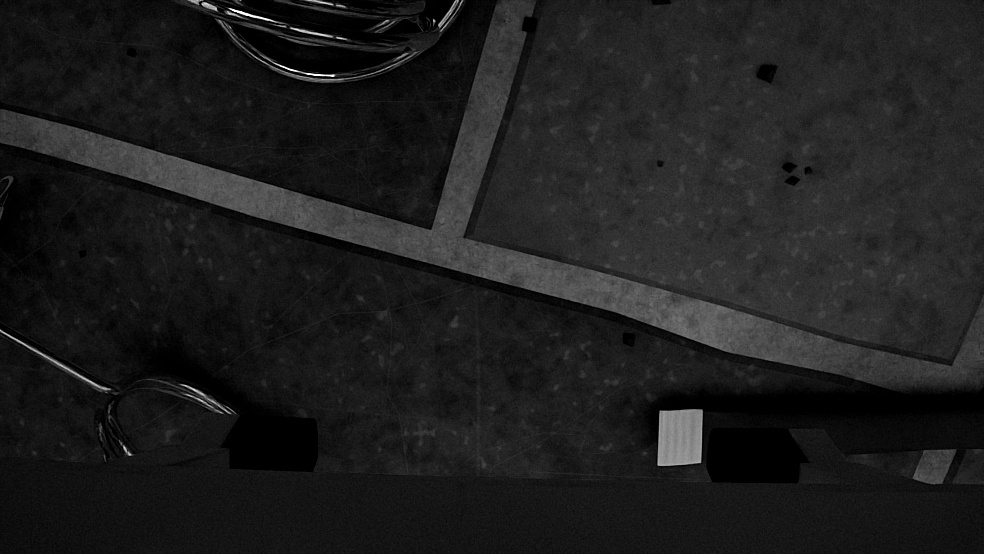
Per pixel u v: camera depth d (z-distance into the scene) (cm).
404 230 27.4
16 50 26.2
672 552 11.1
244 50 25.8
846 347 28.1
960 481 28.9
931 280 27.5
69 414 28.7
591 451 28.8
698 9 25.8
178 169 27.0
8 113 26.7
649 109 26.4
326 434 28.7
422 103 26.5
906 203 27.0
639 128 26.6
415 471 29.0
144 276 27.7
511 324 27.9
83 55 26.2
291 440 16.8
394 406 28.5
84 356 28.2
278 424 17.4
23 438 28.9
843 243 27.3
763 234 27.2
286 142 26.7
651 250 27.3
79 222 27.3
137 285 27.7
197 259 27.5
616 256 27.4
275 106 26.5
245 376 28.3
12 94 26.5
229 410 28.0
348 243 27.5
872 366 28.2
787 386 28.3
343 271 27.6
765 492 12.5
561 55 26.1
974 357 28.1
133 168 27.0
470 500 12.2
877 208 27.0
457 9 25.5
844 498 12.4
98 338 28.1
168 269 27.6
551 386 28.3
